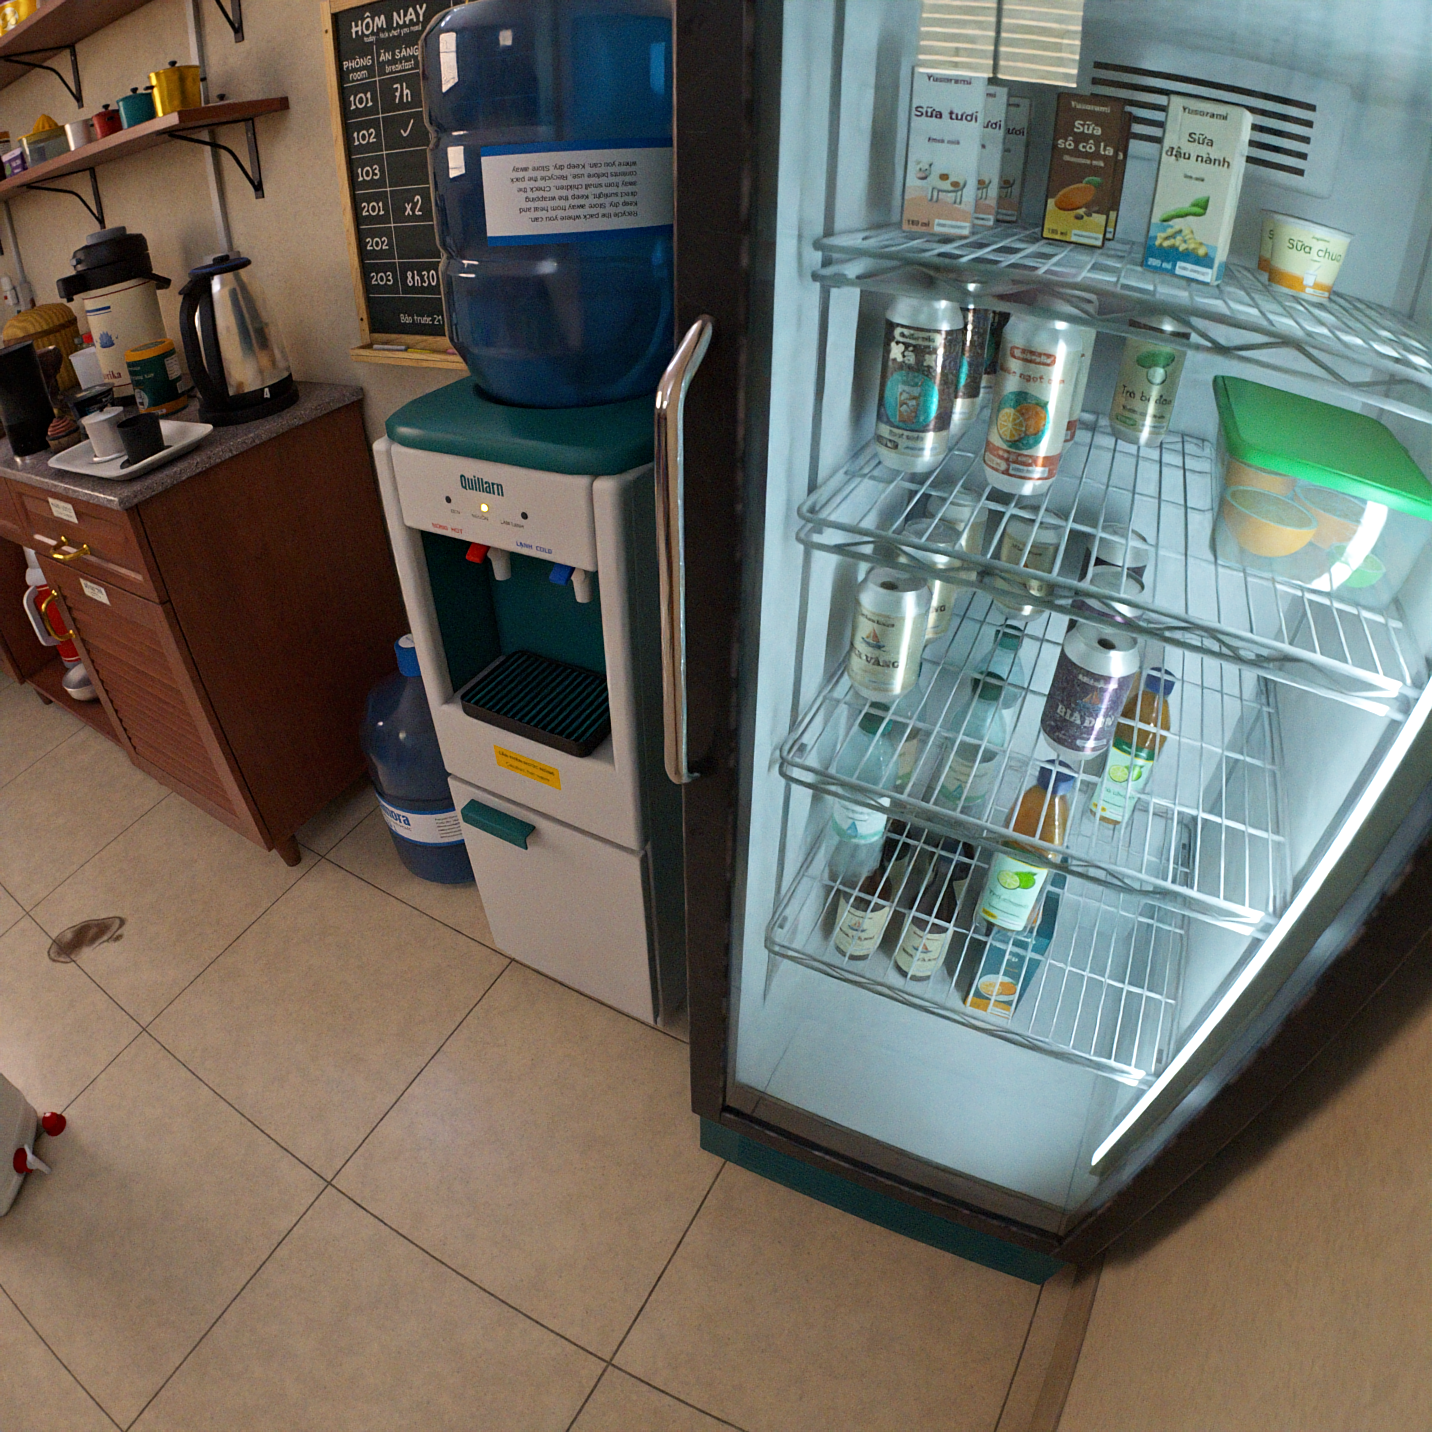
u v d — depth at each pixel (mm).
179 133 1087
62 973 1337
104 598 1243
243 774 1386
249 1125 1152
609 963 1222
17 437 1164
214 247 1326
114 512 1056
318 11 948
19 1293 864
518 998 1378
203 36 1044
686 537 510
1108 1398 678
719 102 345
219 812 1520
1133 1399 622
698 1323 967
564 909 1189
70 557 1154
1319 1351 392
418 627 967
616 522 743
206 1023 1291
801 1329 959
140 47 1104
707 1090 954
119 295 1263
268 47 1017
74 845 1600
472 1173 1127
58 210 1472
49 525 1218
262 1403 823
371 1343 913
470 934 1480
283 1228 1028
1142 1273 778
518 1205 1093
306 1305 943
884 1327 957
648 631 857
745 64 329
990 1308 968
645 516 778
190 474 1100
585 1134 1187
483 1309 968
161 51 1094
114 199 1369
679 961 1284
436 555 945
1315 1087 586
